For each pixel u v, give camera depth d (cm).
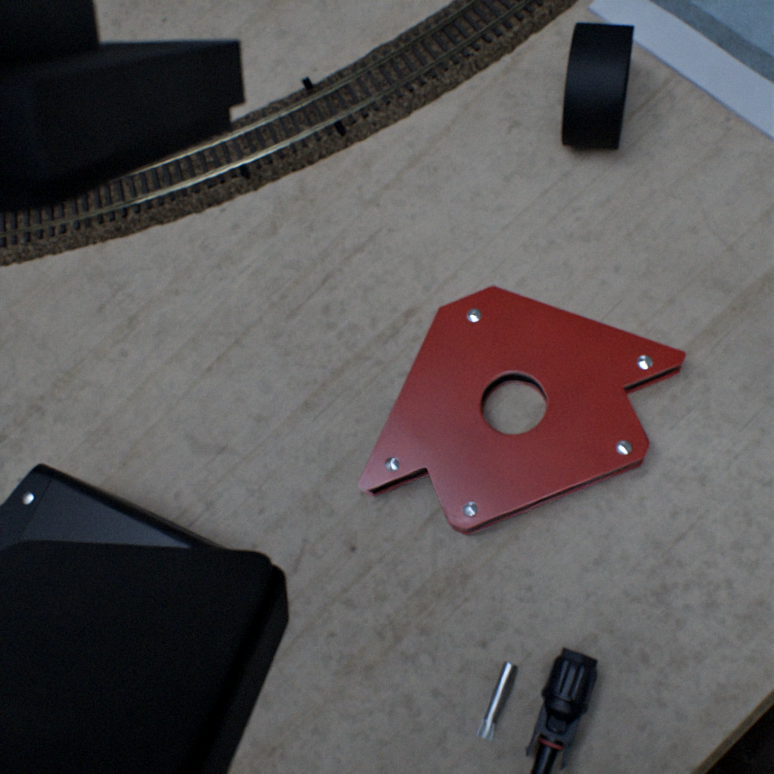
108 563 10.2
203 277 50.7
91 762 7.6
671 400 45.0
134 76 6.1
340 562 45.4
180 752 7.6
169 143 7.0
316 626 44.8
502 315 45.6
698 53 49.2
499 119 50.5
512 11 51.2
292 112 51.9
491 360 45.0
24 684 8.5
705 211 47.3
